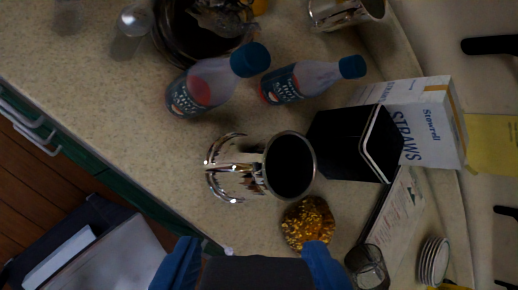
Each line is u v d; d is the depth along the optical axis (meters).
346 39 0.481
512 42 0.314
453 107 0.388
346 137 0.403
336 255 0.600
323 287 0.109
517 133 0.483
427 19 0.398
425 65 0.508
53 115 0.247
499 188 0.676
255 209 0.451
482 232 0.905
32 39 0.198
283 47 0.403
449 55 0.444
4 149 0.754
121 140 0.306
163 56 0.303
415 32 0.444
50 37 0.210
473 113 0.535
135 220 0.311
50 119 0.259
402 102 0.413
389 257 0.709
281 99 0.378
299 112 0.457
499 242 0.877
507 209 0.710
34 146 0.829
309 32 0.424
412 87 0.416
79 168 0.970
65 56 0.231
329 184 0.540
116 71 0.275
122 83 0.285
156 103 0.319
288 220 0.477
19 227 0.865
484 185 0.713
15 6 0.166
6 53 0.184
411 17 0.416
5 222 0.823
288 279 0.063
